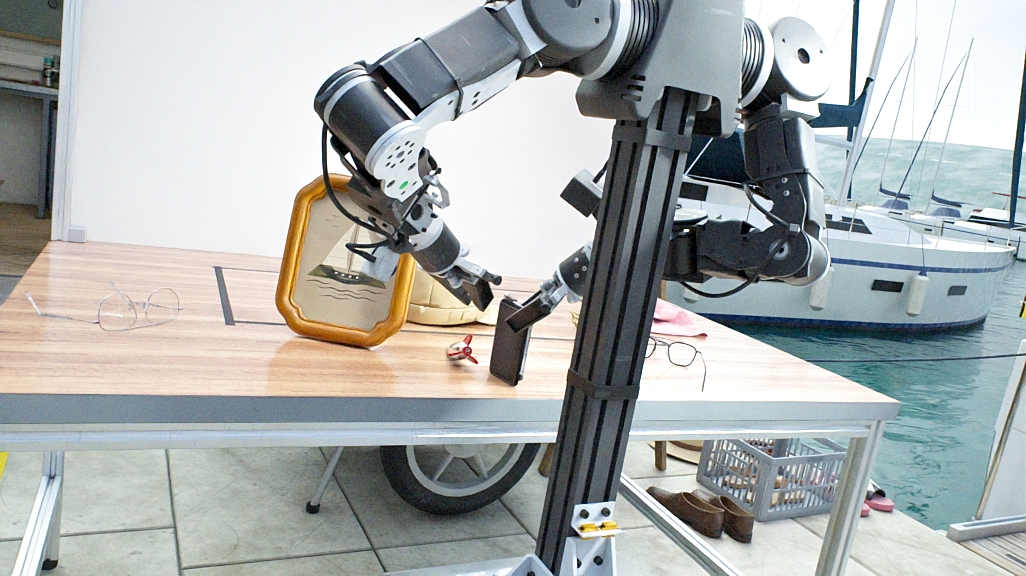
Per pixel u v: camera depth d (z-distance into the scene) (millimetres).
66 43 1428
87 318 1057
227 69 1576
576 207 957
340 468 2318
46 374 842
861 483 1386
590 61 770
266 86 1614
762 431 1245
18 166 5664
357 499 2147
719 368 1375
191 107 1566
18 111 5583
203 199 1616
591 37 718
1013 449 4183
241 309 1233
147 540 1788
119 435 850
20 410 787
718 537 2273
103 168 1528
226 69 1575
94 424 829
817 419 1276
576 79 1898
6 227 4848
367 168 650
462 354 1112
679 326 1664
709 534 2268
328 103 645
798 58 848
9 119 5570
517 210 1918
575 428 884
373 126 633
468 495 2135
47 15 5504
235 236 1660
